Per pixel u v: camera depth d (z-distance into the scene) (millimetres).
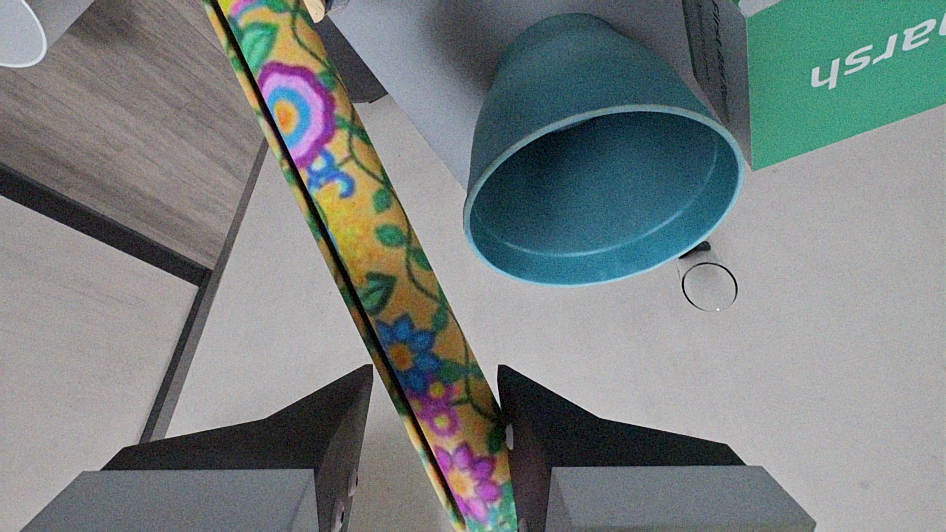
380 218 112
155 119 1269
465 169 466
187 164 1420
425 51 353
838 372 288
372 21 332
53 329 1401
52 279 1438
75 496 62
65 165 1413
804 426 283
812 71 239
